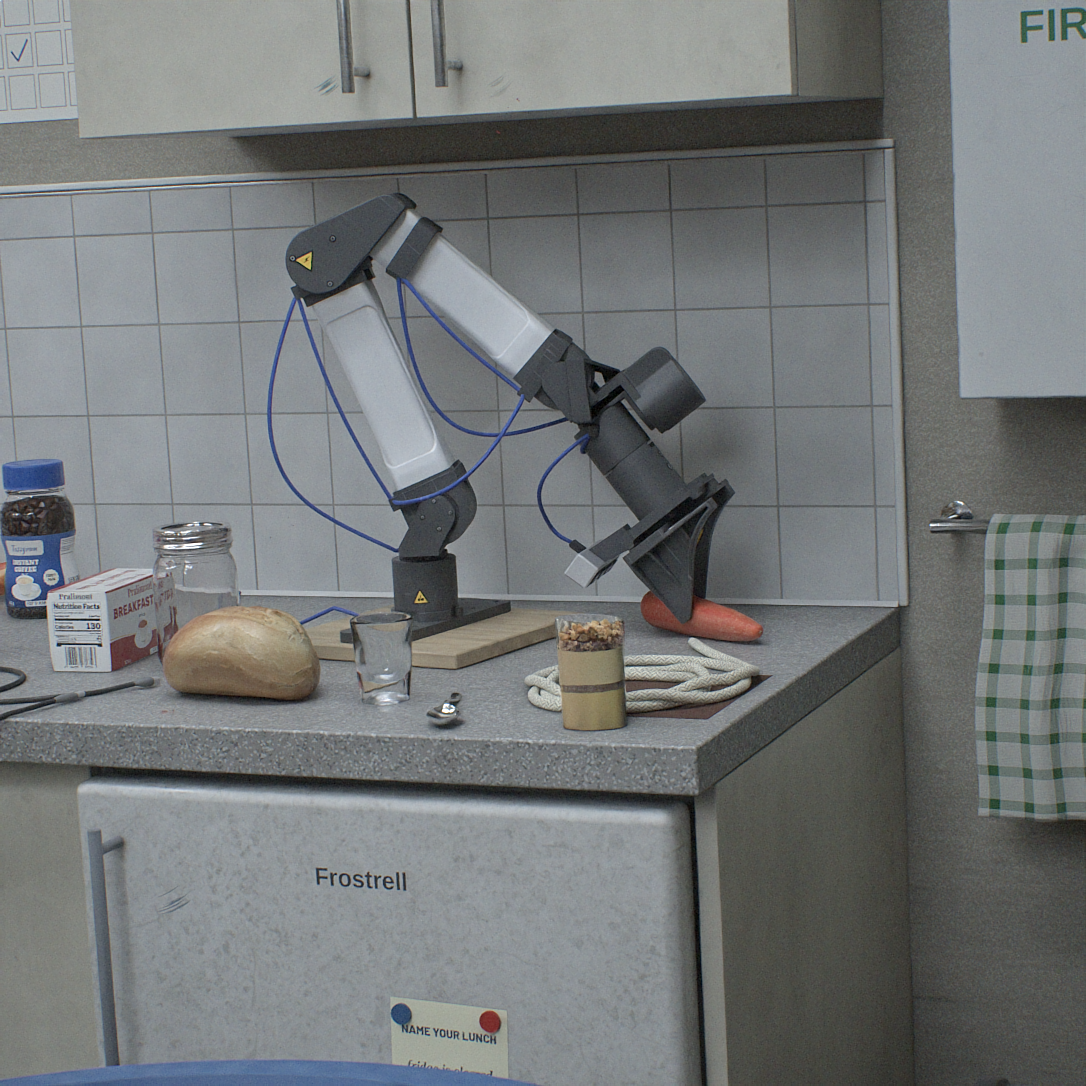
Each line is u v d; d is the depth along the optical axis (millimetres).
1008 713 2448
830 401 2542
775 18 2206
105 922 2178
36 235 2864
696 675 2222
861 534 2551
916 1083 2627
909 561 2545
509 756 2052
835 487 2554
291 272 2406
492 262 2658
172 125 2446
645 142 2584
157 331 2823
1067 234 2287
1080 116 2267
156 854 2196
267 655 2218
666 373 2414
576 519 2666
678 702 2132
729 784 2063
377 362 2434
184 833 2182
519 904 2069
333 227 2397
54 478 2739
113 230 2825
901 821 2566
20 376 2901
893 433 2521
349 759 2109
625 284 2606
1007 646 2435
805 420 2555
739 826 2088
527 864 2061
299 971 2159
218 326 2793
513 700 2197
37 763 2230
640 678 2247
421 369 2708
